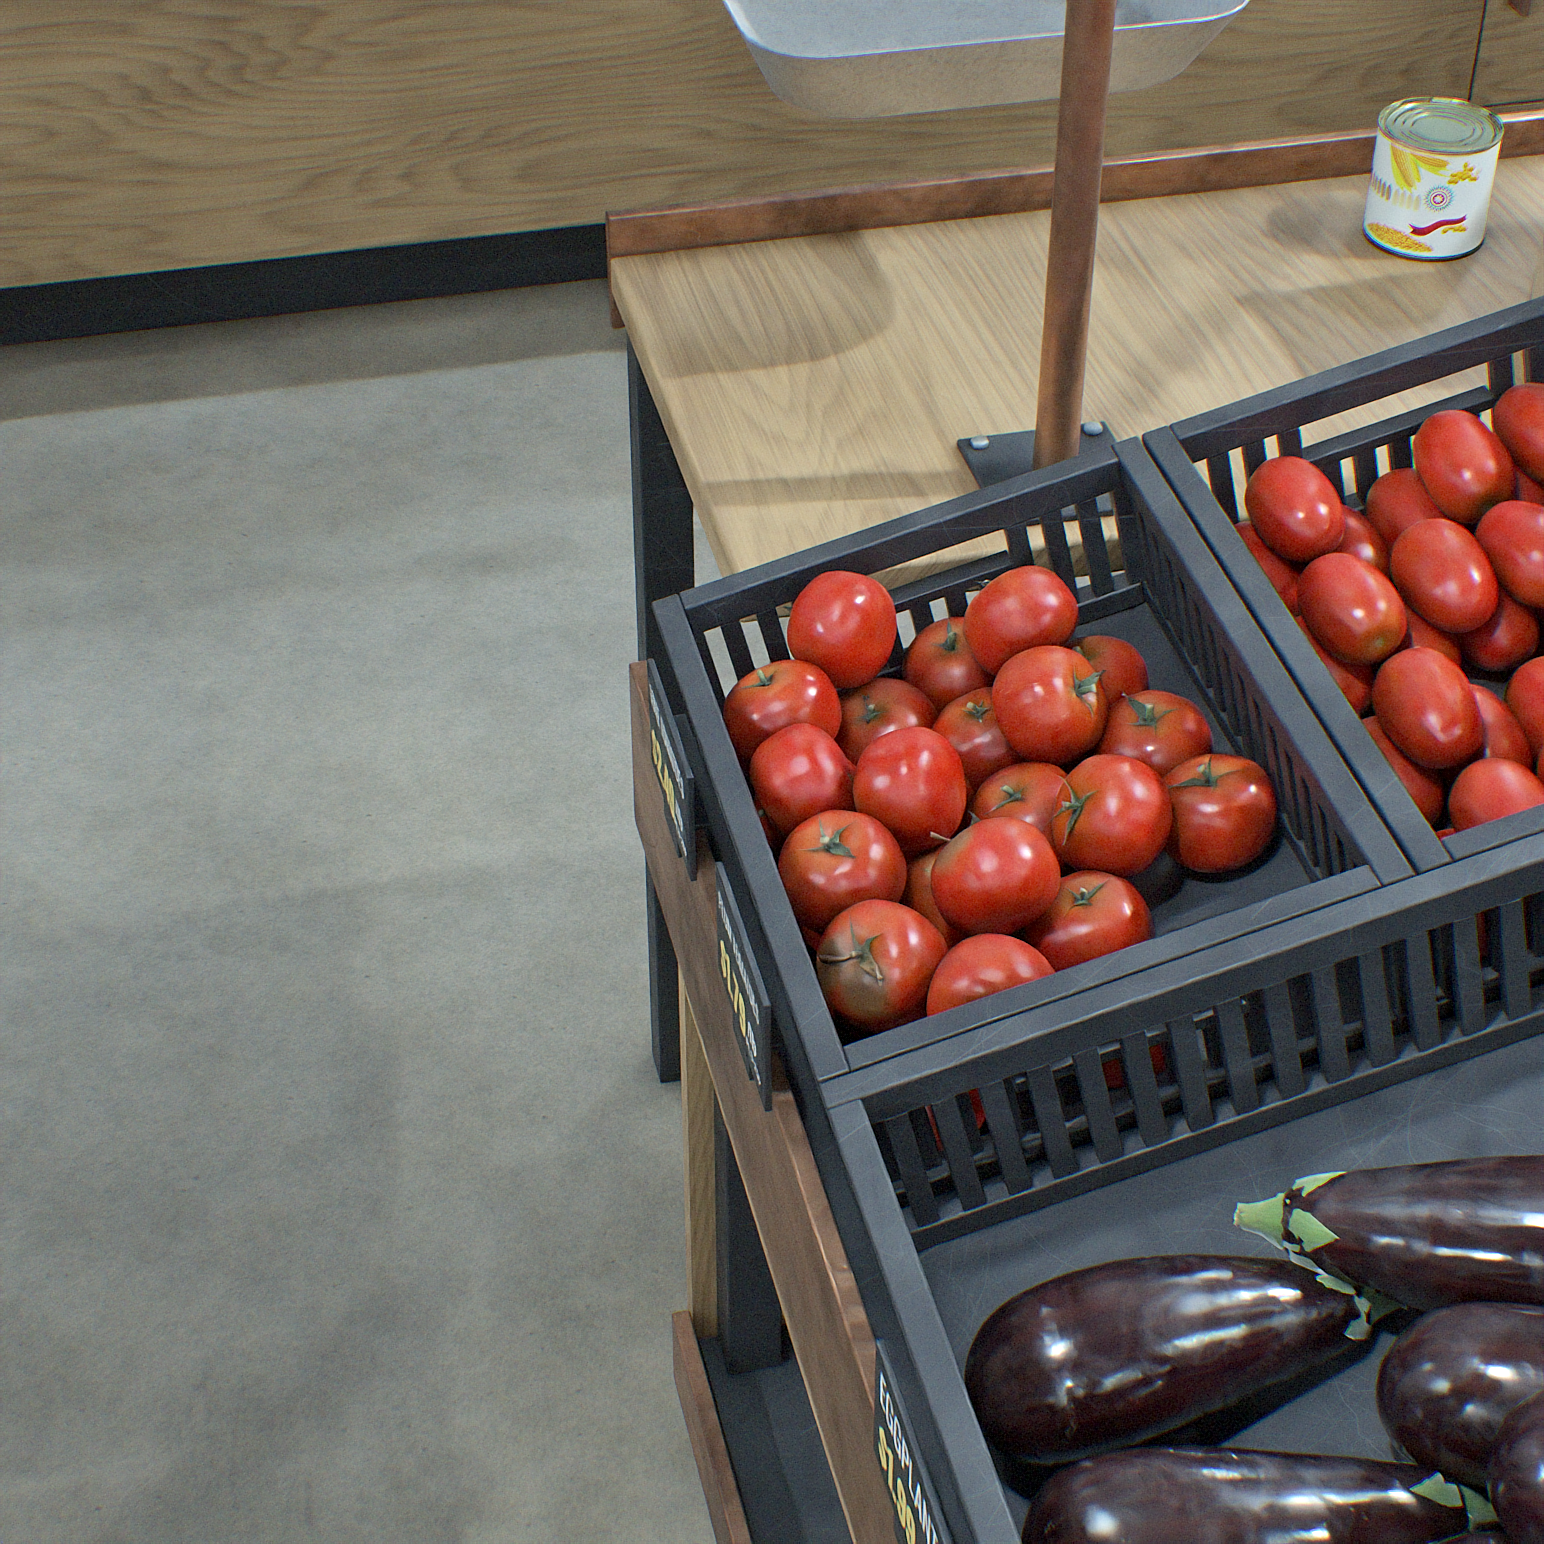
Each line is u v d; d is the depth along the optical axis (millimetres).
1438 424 1587
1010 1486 1238
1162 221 2008
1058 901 1426
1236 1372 1204
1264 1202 1246
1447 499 1570
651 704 1559
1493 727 1449
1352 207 2025
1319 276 1944
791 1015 1496
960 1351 1297
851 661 1551
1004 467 1739
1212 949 1282
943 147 3482
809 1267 1338
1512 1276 1182
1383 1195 1214
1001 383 1830
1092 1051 1286
